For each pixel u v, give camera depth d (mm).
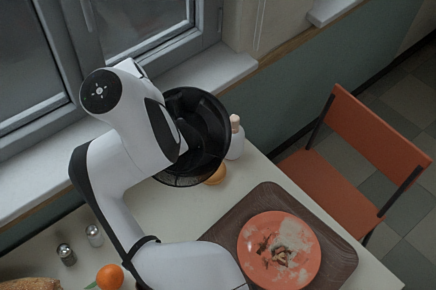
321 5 1543
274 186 1319
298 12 1485
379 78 2641
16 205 1064
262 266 1181
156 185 1320
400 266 1991
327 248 1227
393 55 2518
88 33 1010
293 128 2193
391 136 1423
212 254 612
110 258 1188
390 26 2164
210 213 1275
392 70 2690
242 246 1201
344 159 2305
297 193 1325
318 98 2150
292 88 1851
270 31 1441
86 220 1248
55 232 1224
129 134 655
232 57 1382
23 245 1201
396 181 1481
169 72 1334
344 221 1595
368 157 1533
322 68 1930
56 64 1074
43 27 982
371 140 1492
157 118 672
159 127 667
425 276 1971
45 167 1126
